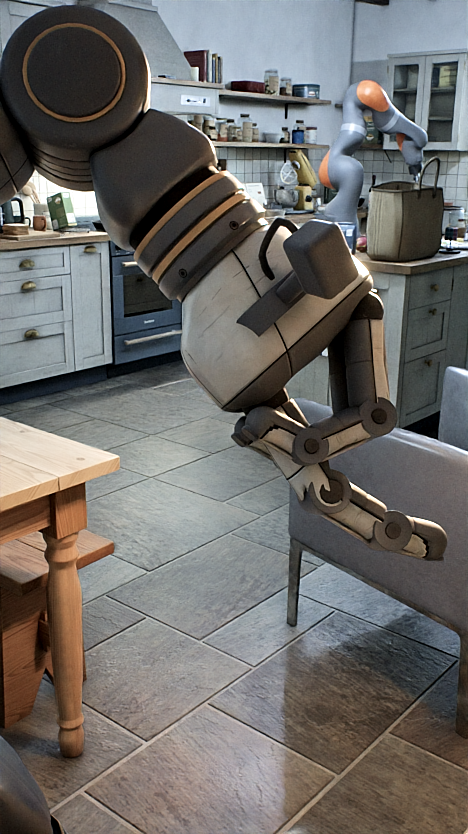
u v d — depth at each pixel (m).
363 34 7.456
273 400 0.378
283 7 6.736
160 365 5.724
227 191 0.370
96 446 4.140
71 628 1.899
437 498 2.008
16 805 0.197
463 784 1.944
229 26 6.316
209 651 2.451
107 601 2.716
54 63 0.354
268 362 0.366
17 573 1.947
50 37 0.355
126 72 0.360
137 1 5.284
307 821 1.831
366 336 0.380
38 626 2.128
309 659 2.419
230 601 2.726
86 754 2.026
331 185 4.429
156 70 5.405
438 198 3.988
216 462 3.948
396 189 4.058
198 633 2.542
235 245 0.367
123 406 4.794
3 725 2.110
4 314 4.601
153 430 4.389
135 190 0.362
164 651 2.448
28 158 0.388
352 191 4.375
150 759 2.012
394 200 3.792
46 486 1.668
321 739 2.088
